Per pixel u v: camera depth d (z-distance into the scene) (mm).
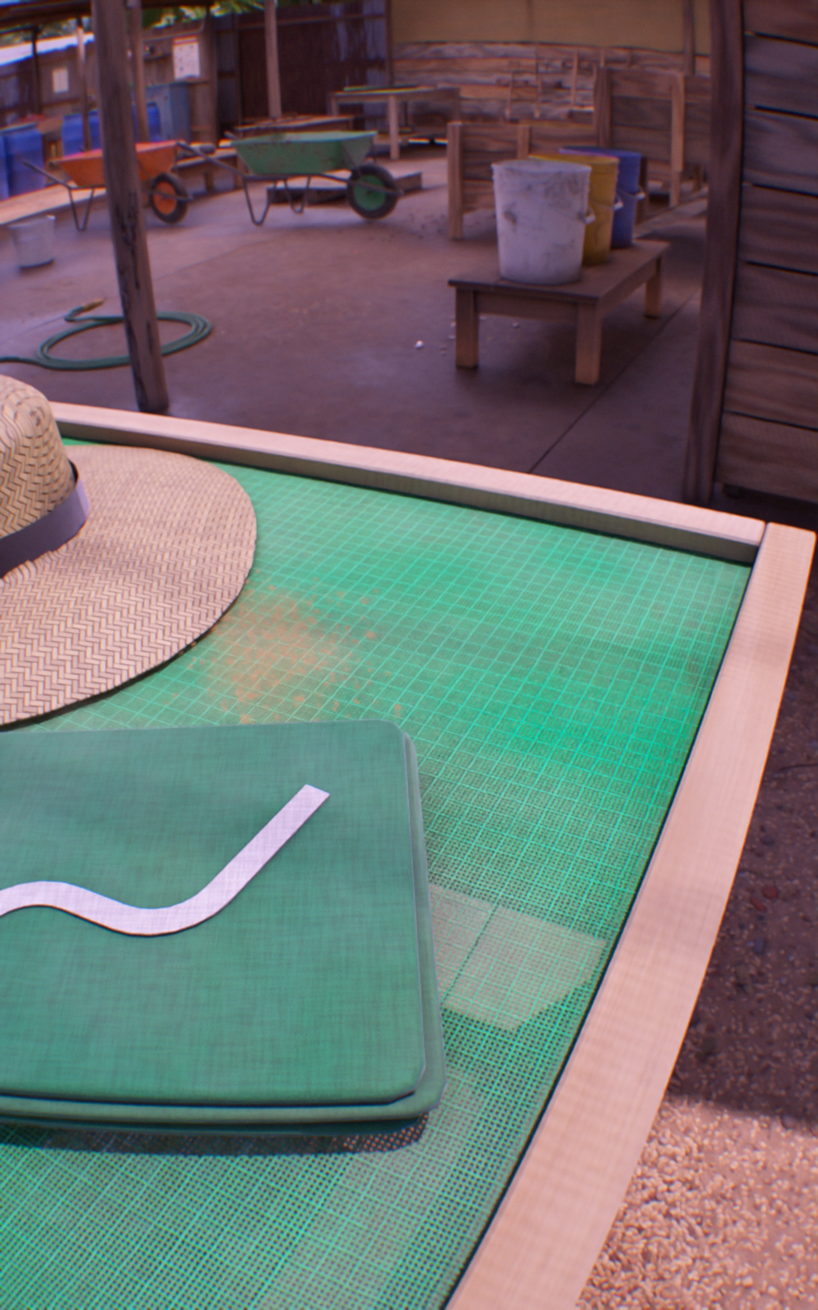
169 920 348
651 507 643
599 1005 324
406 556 630
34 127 8823
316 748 432
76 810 401
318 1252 267
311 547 644
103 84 2271
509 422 2647
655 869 376
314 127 7697
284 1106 292
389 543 645
